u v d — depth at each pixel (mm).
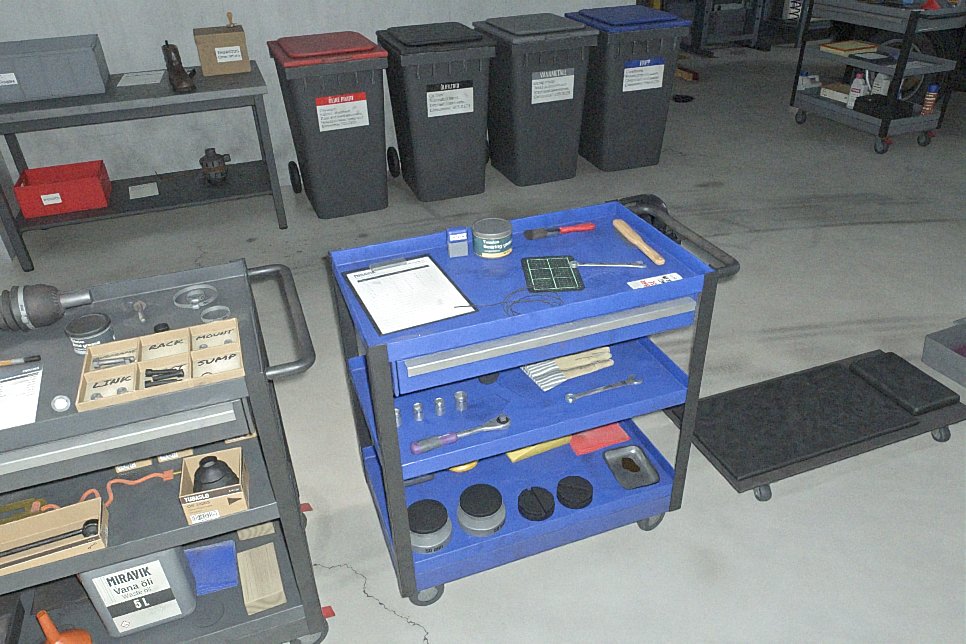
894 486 2220
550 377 1857
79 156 4127
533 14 4445
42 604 1686
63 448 1219
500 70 4238
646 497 1923
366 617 1879
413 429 1723
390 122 4660
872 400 2406
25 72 3407
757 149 4953
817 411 2366
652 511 1964
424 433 1710
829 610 1856
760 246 3670
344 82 3760
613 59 4240
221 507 1465
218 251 3814
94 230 4103
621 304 1553
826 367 2573
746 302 3197
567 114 4319
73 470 1271
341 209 4134
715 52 7676
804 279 3360
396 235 3920
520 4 4577
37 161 4066
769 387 2483
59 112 3343
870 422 2311
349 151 3969
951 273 3367
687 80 6670
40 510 1484
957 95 5961
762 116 5617
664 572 1972
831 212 4007
